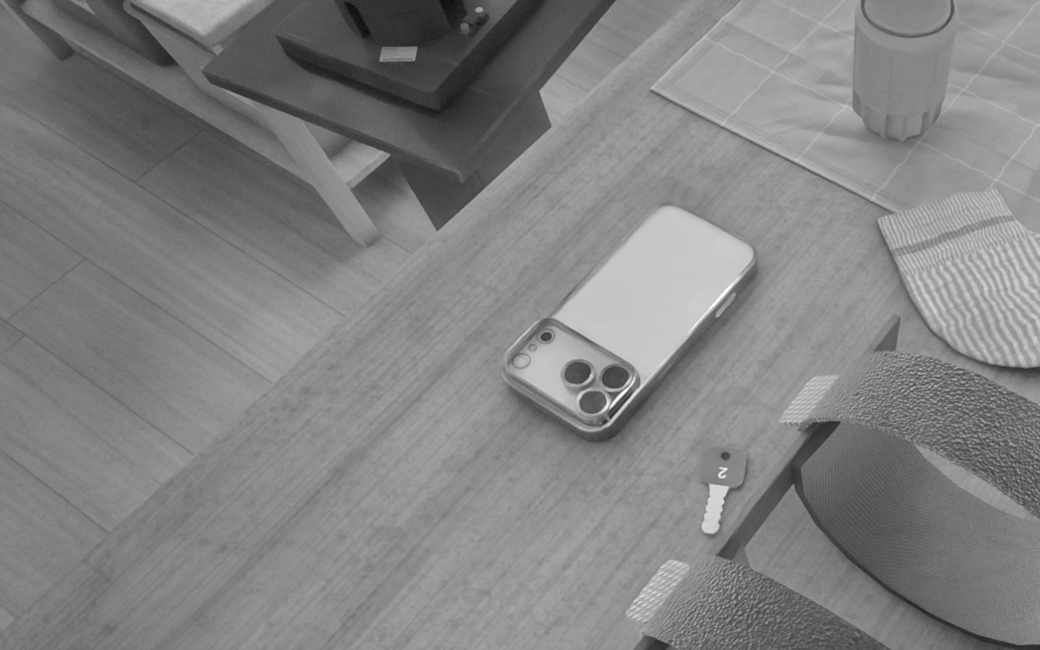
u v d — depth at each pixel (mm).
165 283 1570
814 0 568
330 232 1622
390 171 1682
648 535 419
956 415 305
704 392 451
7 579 1346
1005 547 406
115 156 1686
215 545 413
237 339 1525
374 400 445
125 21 1527
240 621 399
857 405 321
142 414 1464
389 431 438
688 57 545
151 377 1492
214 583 406
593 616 402
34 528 1380
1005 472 296
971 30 559
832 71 541
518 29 626
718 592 296
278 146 1549
